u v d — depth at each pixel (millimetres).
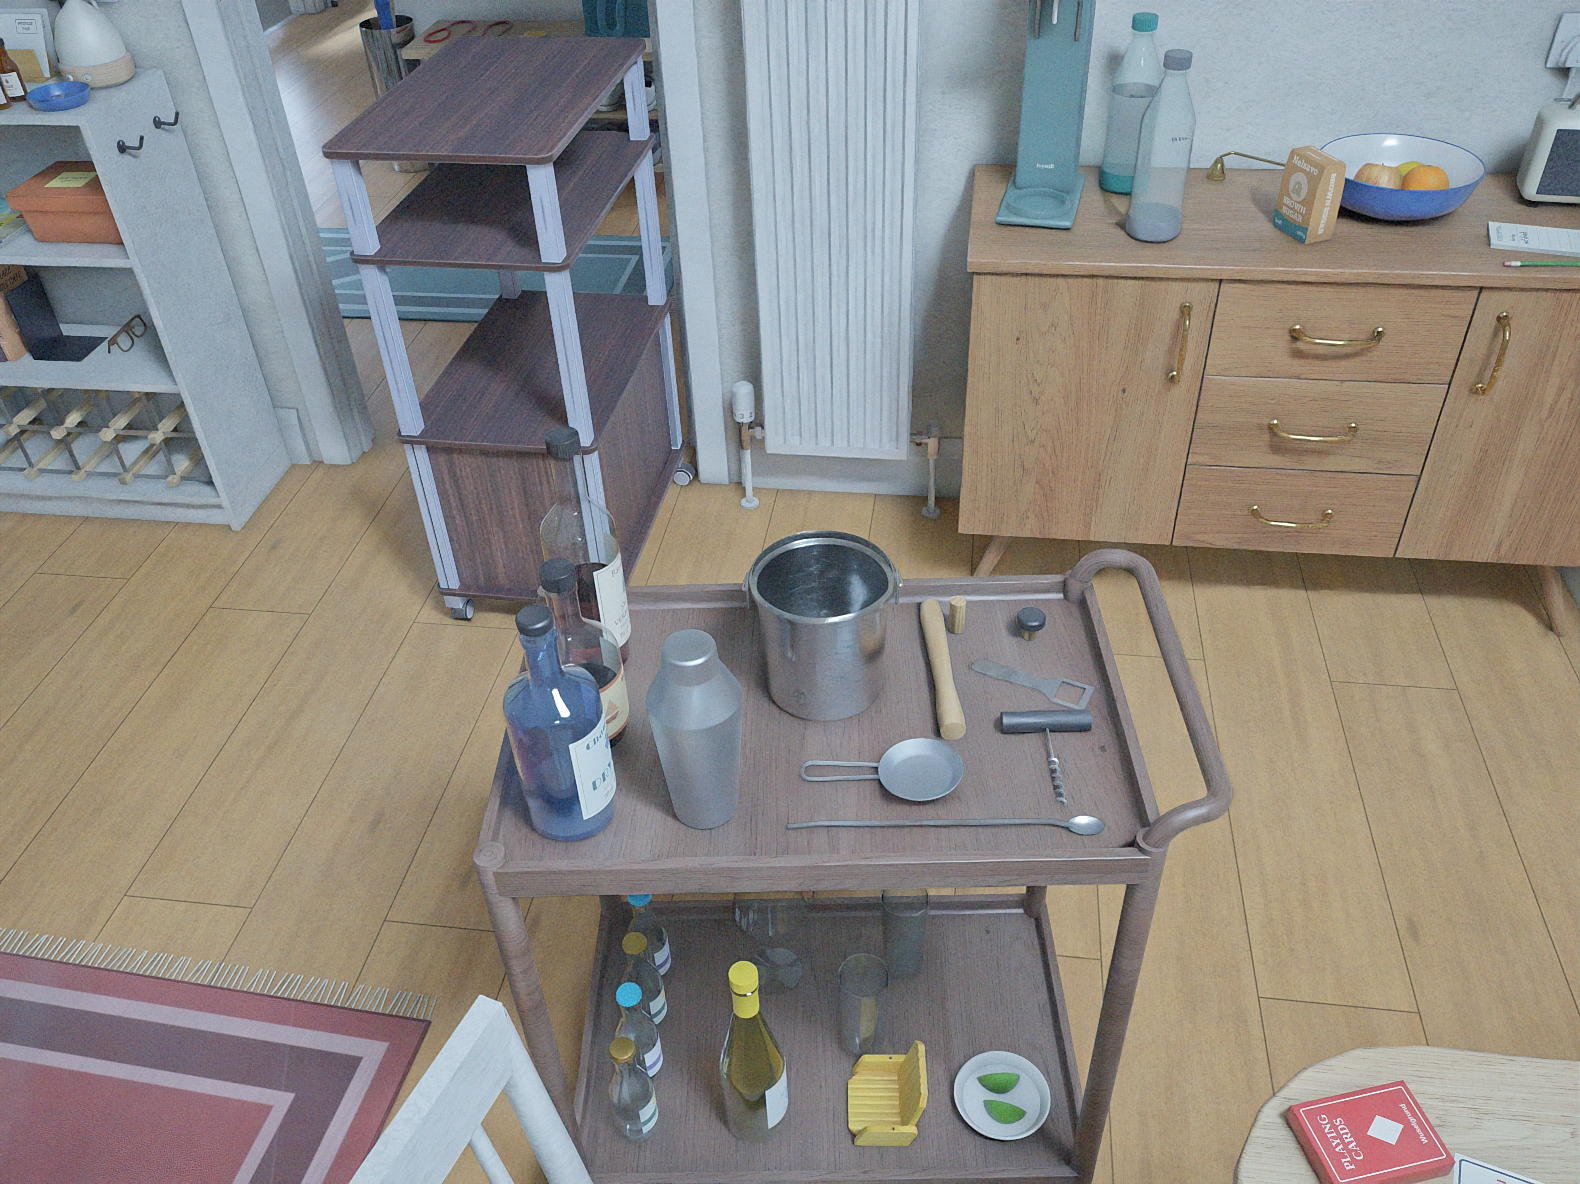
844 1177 1547
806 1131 1616
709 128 2465
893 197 2368
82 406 2901
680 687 1132
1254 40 2234
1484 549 2311
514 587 2531
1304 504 2305
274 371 2961
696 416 2860
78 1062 1863
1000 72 2326
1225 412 2213
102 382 2691
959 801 1260
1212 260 2058
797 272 2480
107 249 2535
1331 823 2131
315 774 2298
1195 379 2182
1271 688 2383
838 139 2315
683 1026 1737
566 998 1923
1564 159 2101
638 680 1412
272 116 2625
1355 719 2314
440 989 1943
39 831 2216
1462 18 2167
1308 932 1968
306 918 2054
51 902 2096
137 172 2466
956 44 2306
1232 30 2228
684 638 1142
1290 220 2104
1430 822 2125
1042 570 2679
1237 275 2046
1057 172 2233
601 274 3843
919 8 2157
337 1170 1724
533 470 2342
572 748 1161
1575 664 2405
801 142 2328
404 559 2786
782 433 2722
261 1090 1818
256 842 2180
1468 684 2373
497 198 2271
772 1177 1550
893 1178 1544
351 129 2058
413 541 2836
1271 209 2204
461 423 2346
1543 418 2138
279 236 2725
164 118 2537
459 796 2245
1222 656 2456
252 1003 1929
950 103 2372
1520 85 2219
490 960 1980
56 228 2543
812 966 1804
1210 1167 1691
